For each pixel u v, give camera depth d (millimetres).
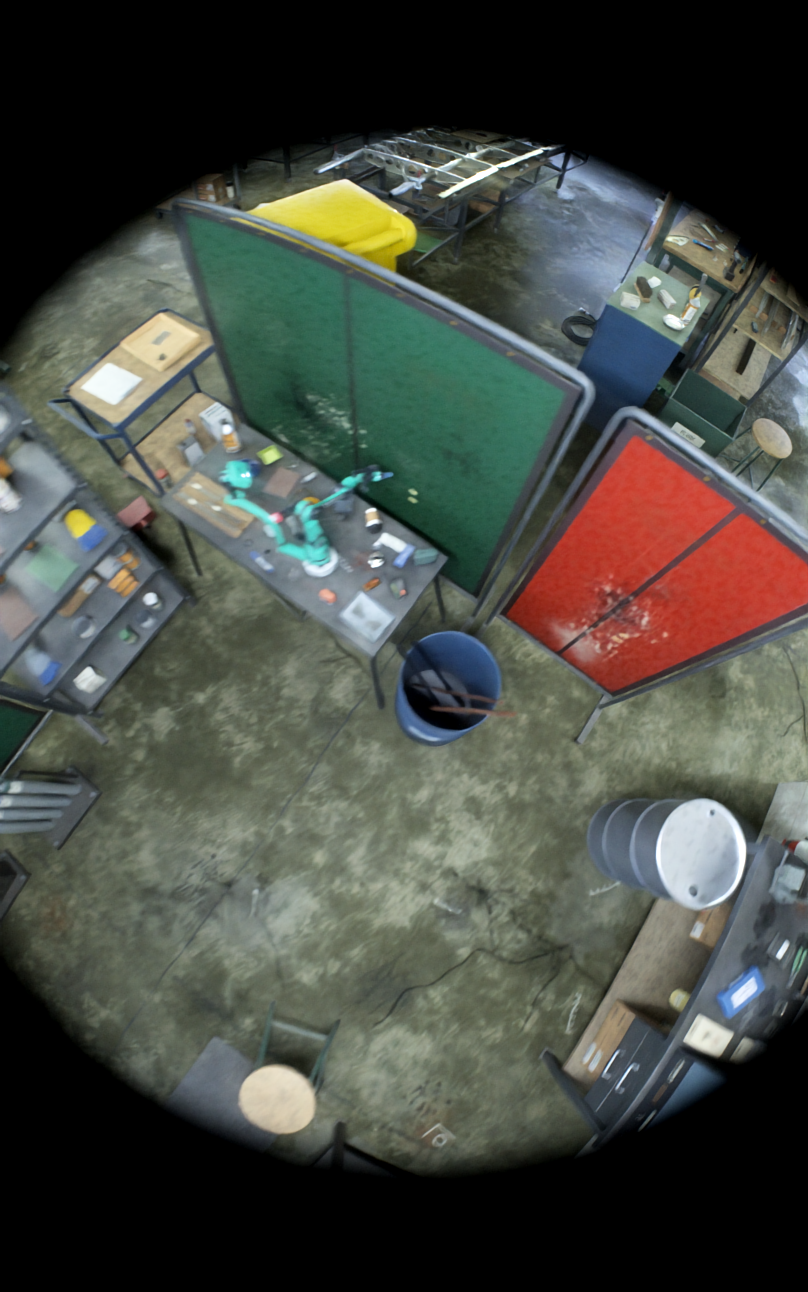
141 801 2431
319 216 2062
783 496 3458
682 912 2340
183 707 2597
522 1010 2292
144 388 2238
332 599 1959
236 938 2281
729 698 2903
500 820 2572
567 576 1976
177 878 2337
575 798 2641
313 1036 2036
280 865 2408
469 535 2179
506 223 4204
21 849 2281
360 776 2576
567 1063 2080
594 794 2656
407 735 2660
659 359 2704
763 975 1639
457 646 2272
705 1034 1526
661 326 2578
